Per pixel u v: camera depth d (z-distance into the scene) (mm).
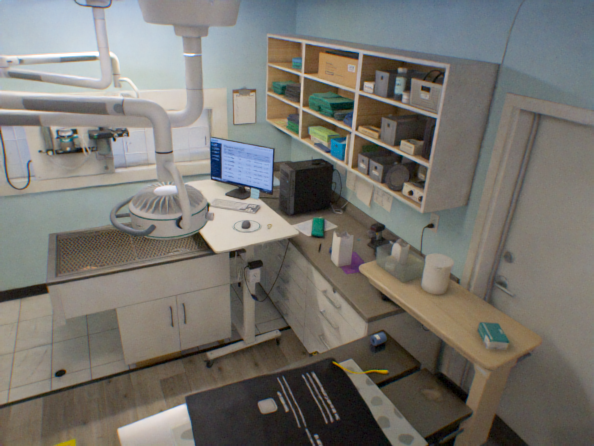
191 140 4065
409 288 2409
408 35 2680
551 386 2323
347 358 2187
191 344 3277
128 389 3045
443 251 2696
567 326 2187
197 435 1752
